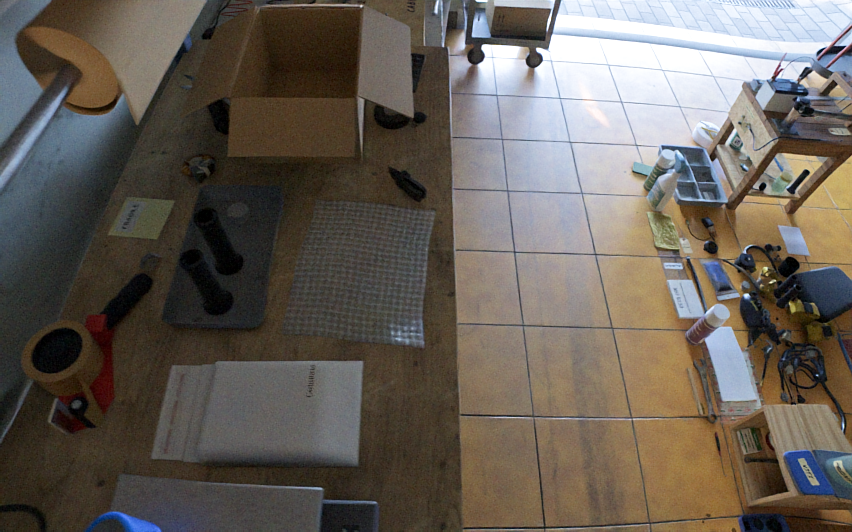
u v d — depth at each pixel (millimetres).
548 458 1535
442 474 650
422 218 896
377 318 776
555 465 1524
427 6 1498
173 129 998
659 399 1659
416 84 1104
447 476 649
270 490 563
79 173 862
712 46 2963
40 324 769
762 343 1795
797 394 1680
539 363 1715
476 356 1718
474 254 1967
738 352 1759
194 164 927
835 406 1659
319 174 945
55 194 797
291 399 670
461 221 2060
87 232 897
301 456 633
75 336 681
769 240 2086
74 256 859
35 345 657
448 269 835
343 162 960
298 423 652
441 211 907
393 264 835
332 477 642
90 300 768
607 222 2094
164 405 680
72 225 850
